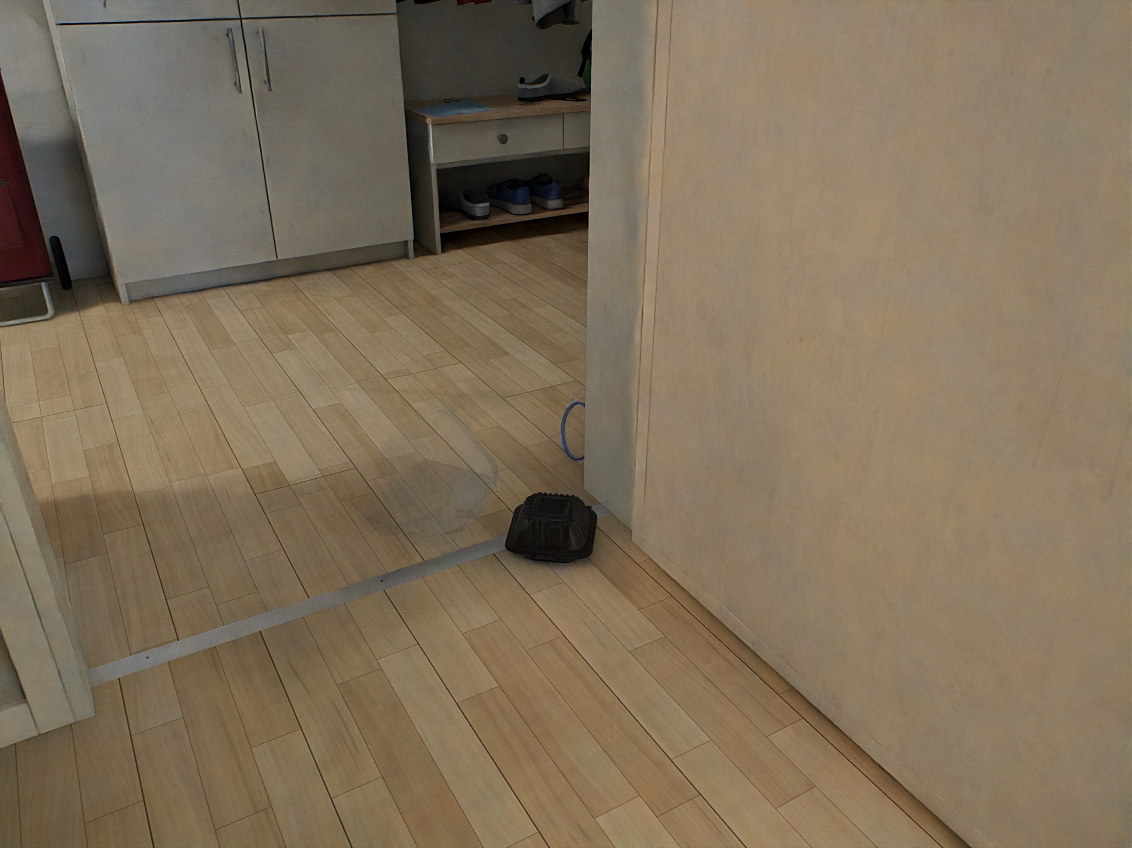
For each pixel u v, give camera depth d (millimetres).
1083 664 881
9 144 2338
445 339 2449
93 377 2224
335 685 1306
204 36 2463
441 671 1333
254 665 1342
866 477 1076
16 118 2621
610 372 1584
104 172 2476
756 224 1137
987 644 978
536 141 3105
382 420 2032
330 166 2782
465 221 3159
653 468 1493
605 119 1412
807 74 1007
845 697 1205
